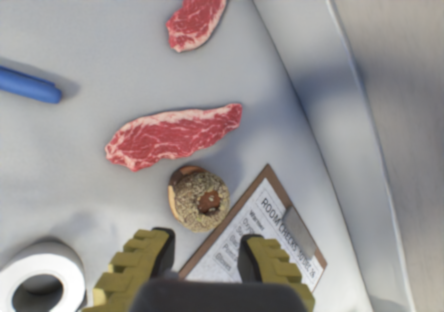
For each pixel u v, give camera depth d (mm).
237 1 253
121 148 167
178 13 194
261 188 258
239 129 247
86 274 156
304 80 286
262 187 259
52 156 146
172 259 111
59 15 149
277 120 284
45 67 144
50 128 146
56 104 148
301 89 298
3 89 124
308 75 278
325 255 348
